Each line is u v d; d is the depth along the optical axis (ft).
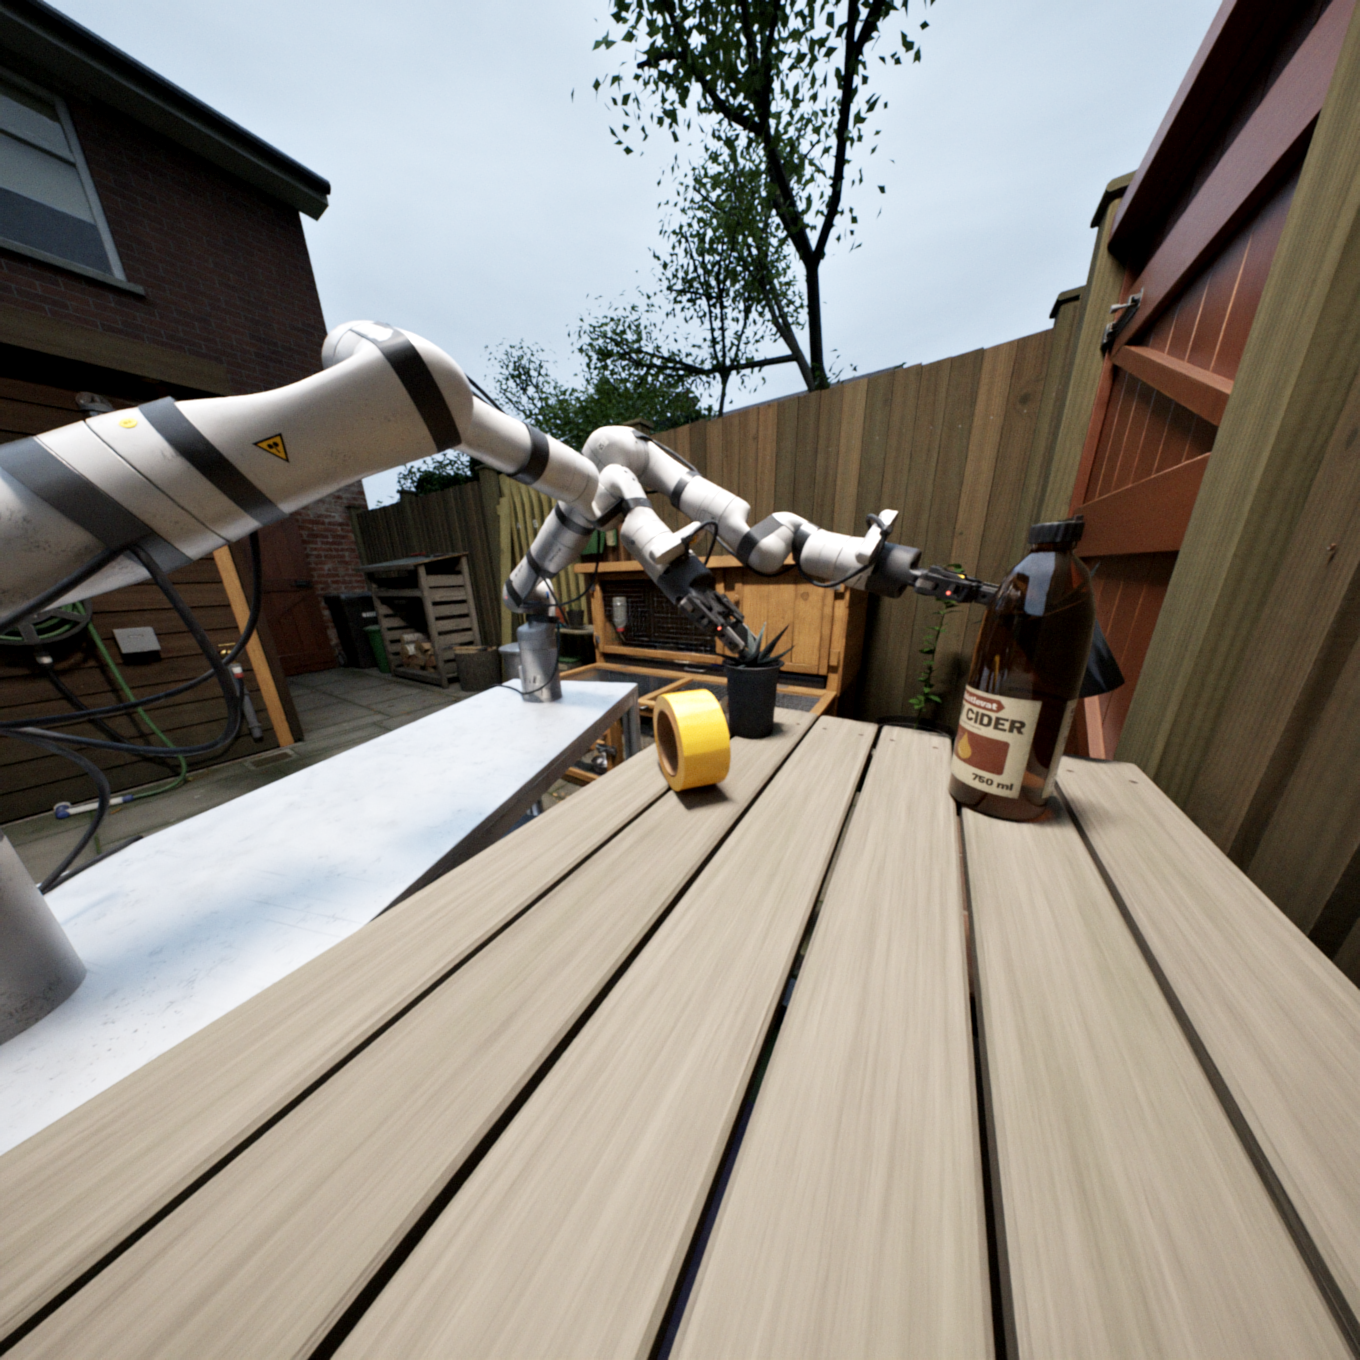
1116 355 3.115
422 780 2.074
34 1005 0.958
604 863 1.099
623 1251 0.467
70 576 0.802
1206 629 1.331
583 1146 0.555
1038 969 0.775
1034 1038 0.663
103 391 5.629
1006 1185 0.511
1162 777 1.480
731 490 6.936
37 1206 0.517
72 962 1.044
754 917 0.912
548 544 2.610
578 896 0.989
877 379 5.462
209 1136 0.577
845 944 0.840
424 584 10.644
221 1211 0.507
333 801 1.901
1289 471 1.169
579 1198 0.508
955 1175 0.517
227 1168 0.545
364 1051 0.676
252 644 7.216
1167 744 1.450
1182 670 1.394
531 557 2.748
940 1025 0.686
